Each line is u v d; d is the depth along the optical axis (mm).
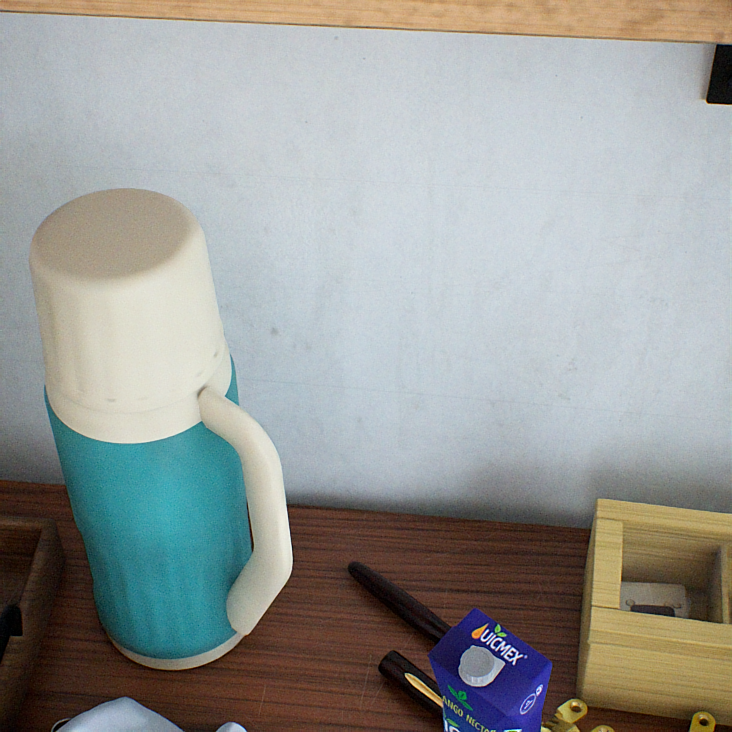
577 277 740
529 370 793
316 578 831
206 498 689
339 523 864
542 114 671
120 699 740
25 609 770
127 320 600
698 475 836
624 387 792
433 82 666
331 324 787
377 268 753
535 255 733
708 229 706
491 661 585
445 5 435
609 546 750
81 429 649
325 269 759
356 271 757
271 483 651
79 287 592
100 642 800
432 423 834
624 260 728
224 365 666
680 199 696
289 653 791
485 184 705
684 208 699
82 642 800
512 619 806
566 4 429
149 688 776
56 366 636
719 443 815
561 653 787
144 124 706
